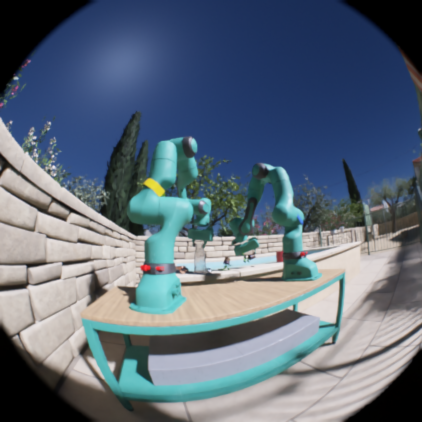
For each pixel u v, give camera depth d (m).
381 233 7.661
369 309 0.616
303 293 0.461
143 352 0.459
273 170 0.847
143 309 0.343
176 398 0.211
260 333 0.548
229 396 0.294
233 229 1.122
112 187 5.014
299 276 0.627
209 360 0.372
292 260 0.679
